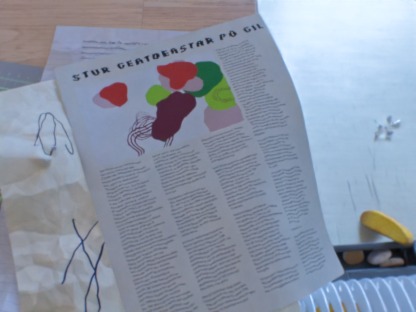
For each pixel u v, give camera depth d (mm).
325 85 1477
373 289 1011
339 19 1587
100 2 455
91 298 337
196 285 341
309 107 1444
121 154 381
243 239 354
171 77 417
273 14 1596
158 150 386
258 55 427
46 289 337
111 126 390
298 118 416
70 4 454
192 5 453
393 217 1297
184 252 351
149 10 451
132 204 366
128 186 371
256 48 431
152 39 436
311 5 1613
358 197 1321
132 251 352
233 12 450
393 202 1315
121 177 373
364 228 1284
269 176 381
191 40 433
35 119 377
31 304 331
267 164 384
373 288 1010
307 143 419
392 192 1328
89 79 410
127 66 419
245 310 334
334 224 1289
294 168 401
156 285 341
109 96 403
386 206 1310
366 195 1324
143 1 455
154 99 407
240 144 388
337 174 1351
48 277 341
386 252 1200
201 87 412
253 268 346
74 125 380
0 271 340
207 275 344
